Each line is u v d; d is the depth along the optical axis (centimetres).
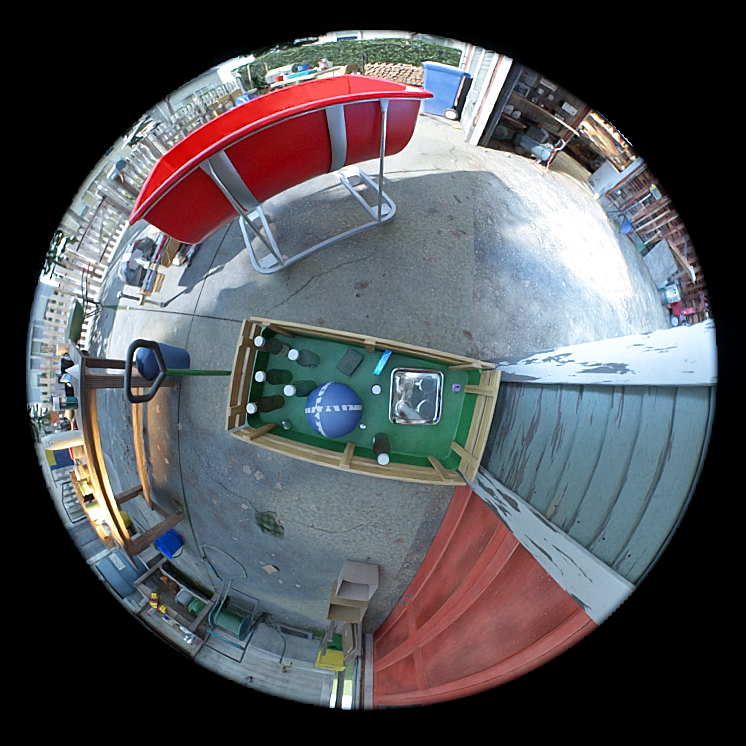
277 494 104.7
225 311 108.7
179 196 28.9
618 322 108.7
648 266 105.4
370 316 108.3
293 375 84.2
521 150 107.7
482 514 71.6
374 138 43.3
